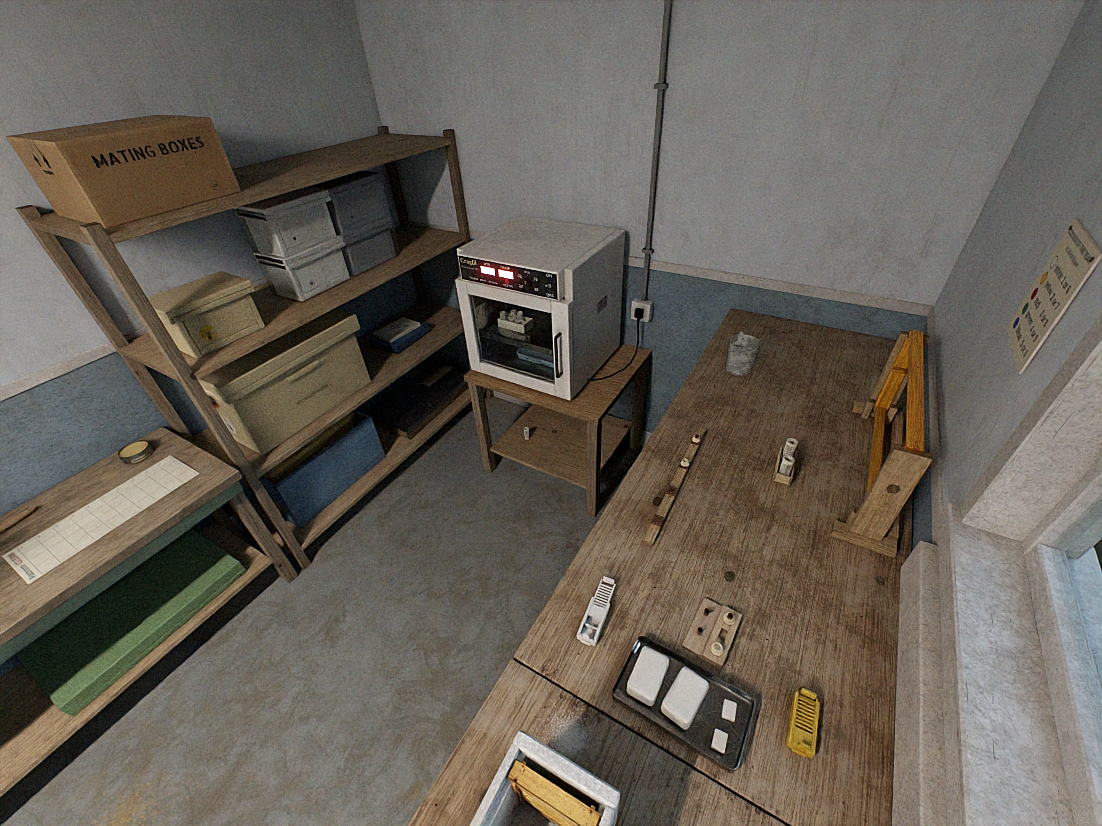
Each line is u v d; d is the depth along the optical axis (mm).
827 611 921
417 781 1465
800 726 762
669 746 761
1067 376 649
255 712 1636
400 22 1936
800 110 1450
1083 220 756
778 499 1138
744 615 922
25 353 1451
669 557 1029
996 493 767
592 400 1928
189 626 1709
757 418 1370
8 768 1393
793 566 999
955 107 1281
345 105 2088
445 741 1544
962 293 1284
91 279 1533
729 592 960
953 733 608
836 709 791
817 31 1334
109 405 1668
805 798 703
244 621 1896
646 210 1857
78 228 1263
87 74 1396
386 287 2570
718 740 753
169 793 1469
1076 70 997
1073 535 716
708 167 1663
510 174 2069
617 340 2173
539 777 620
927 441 1164
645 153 1742
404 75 2061
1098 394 631
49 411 1537
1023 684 628
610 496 2313
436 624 1851
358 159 1812
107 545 1395
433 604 1917
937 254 1476
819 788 712
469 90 1949
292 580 2027
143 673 1605
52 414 1545
